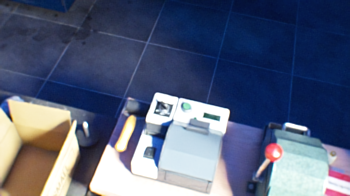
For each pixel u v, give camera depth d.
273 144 0.762
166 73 2.492
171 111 1.042
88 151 1.232
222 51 2.646
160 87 2.416
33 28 2.678
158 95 1.075
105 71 2.473
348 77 2.560
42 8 2.812
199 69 2.530
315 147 0.866
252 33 2.776
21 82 2.378
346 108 2.397
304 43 2.741
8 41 2.587
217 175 1.029
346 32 2.838
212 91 2.420
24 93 2.327
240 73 2.529
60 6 2.656
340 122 2.328
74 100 2.316
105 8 2.854
